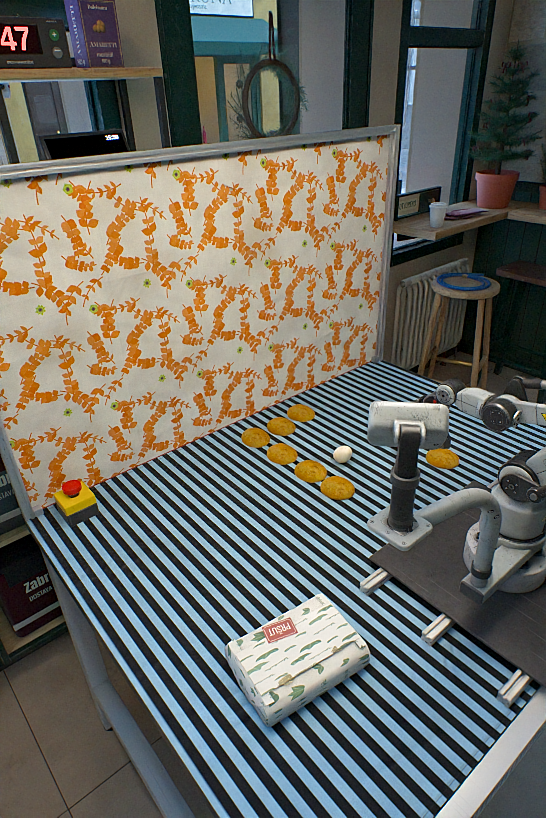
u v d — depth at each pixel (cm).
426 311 308.4
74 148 146.2
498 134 271.6
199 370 137.1
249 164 124.1
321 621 88.0
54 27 133.4
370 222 156.9
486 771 73.7
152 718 82.9
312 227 143.4
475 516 112.3
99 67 150.3
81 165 99.8
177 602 99.4
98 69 141.4
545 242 305.8
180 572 105.6
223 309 134.8
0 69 128.0
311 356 162.3
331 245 150.4
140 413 130.5
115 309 116.3
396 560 102.8
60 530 117.0
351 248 155.9
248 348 145.0
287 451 135.2
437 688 83.7
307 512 119.2
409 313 295.8
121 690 170.2
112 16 148.2
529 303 325.3
